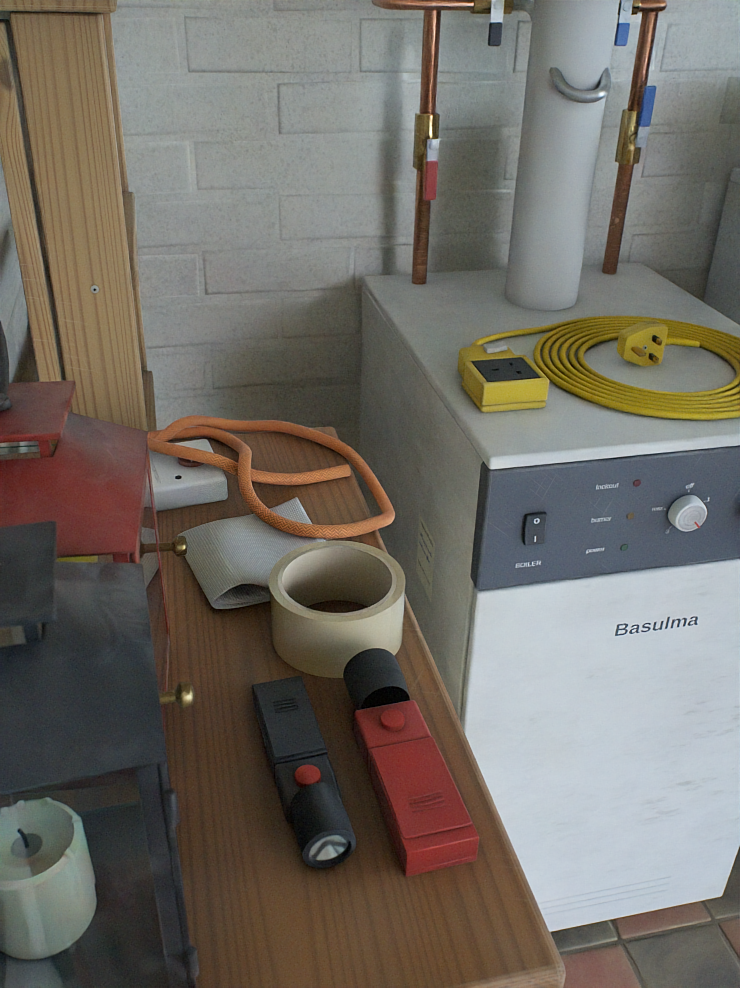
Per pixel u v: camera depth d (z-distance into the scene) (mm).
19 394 482
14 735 328
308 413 1491
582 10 1057
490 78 1288
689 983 1332
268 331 1402
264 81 1225
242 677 616
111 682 348
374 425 1375
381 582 661
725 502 981
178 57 1187
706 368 1084
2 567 350
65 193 841
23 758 326
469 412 970
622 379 1051
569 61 1085
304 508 800
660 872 1319
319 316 1408
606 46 1090
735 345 1129
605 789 1190
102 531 450
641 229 1458
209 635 652
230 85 1217
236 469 806
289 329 1408
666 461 934
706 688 1132
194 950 399
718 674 1123
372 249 1373
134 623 393
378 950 451
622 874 1300
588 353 1116
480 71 1278
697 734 1174
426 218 1278
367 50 1230
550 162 1147
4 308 1028
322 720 583
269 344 1417
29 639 340
